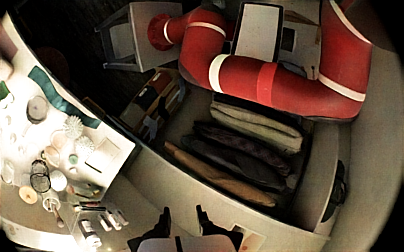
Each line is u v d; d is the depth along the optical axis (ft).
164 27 1.623
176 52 2.370
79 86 2.667
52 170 0.941
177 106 4.421
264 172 1.843
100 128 1.461
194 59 1.137
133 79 4.091
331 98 0.405
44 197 0.654
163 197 3.751
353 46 0.182
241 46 1.238
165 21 1.616
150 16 1.585
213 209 3.212
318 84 0.487
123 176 4.374
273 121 2.187
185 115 5.138
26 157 0.605
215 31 1.080
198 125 2.783
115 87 3.652
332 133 1.953
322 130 2.574
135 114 3.784
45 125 0.816
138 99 3.803
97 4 1.943
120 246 1.192
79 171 1.303
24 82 0.477
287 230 2.220
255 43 1.148
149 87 3.961
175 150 2.781
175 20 1.498
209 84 1.111
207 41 1.103
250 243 2.382
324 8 0.209
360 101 0.274
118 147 1.795
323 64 0.413
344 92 0.328
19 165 0.499
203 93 5.464
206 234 0.395
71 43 1.980
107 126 1.543
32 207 0.483
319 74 0.475
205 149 2.369
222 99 2.936
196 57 1.127
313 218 1.324
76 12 1.618
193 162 2.340
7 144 0.350
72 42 1.990
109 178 1.783
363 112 1.898
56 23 1.330
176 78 3.881
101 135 1.500
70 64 2.213
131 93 4.238
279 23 0.947
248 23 1.134
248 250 2.271
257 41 1.132
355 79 0.251
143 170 4.425
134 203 2.967
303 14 3.309
